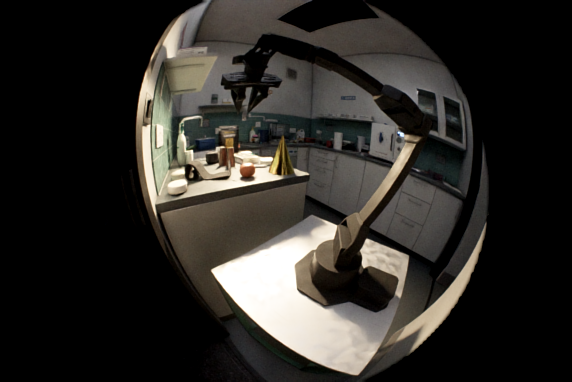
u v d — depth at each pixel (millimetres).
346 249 269
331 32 1082
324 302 275
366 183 1643
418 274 918
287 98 2421
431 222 965
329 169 2077
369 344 138
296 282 337
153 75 187
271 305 276
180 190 406
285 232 552
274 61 1965
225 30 992
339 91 2164
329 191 2151
